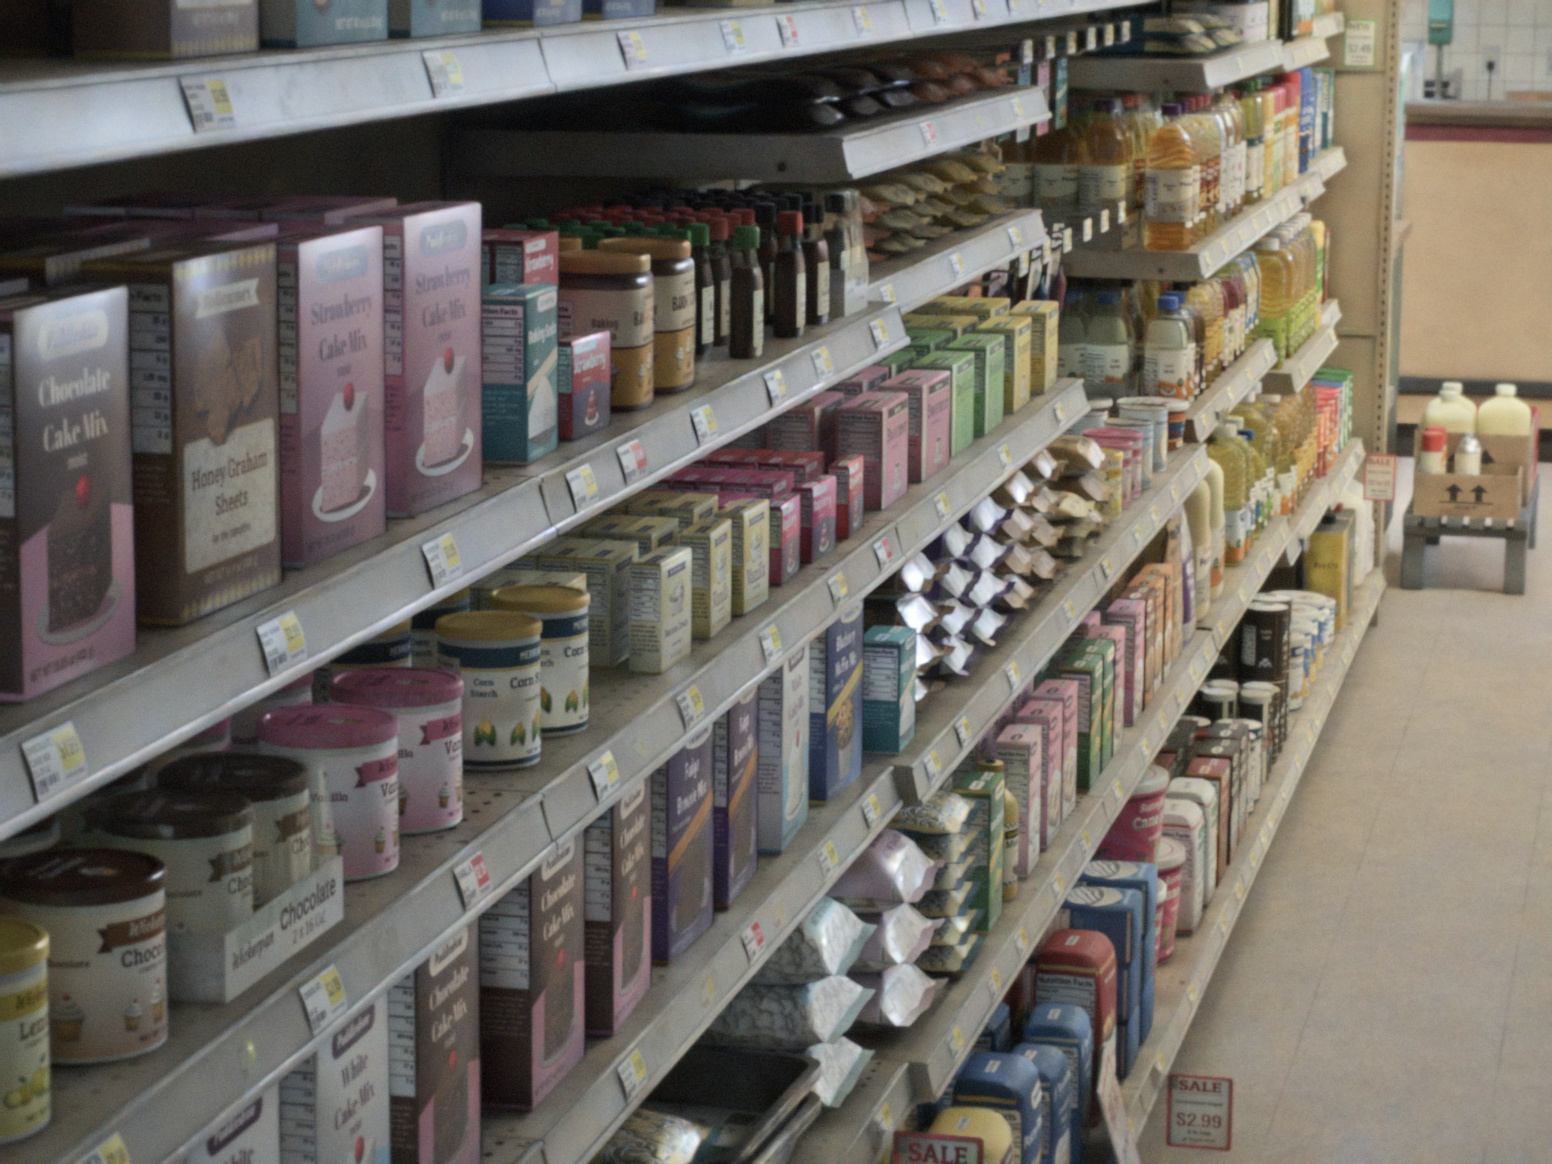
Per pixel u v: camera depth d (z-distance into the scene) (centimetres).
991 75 476.0
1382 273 905.1
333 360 221.6
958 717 404.1
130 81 184.5
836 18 337.6
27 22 198.2
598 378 277.7
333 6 219.2
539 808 259.0
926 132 410.5
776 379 320.9
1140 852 540.0
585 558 300.6
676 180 469.9
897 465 389.1
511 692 264.9
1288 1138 534.3
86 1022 197.1
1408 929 645.1
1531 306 1185.2
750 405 311.7
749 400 311.8
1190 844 581.1
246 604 207.8
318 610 213.7
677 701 294.5
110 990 197.2
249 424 208.3
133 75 184.3
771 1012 364.8
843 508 364.5
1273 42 708.7
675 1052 295.7
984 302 485.3
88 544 187.8
